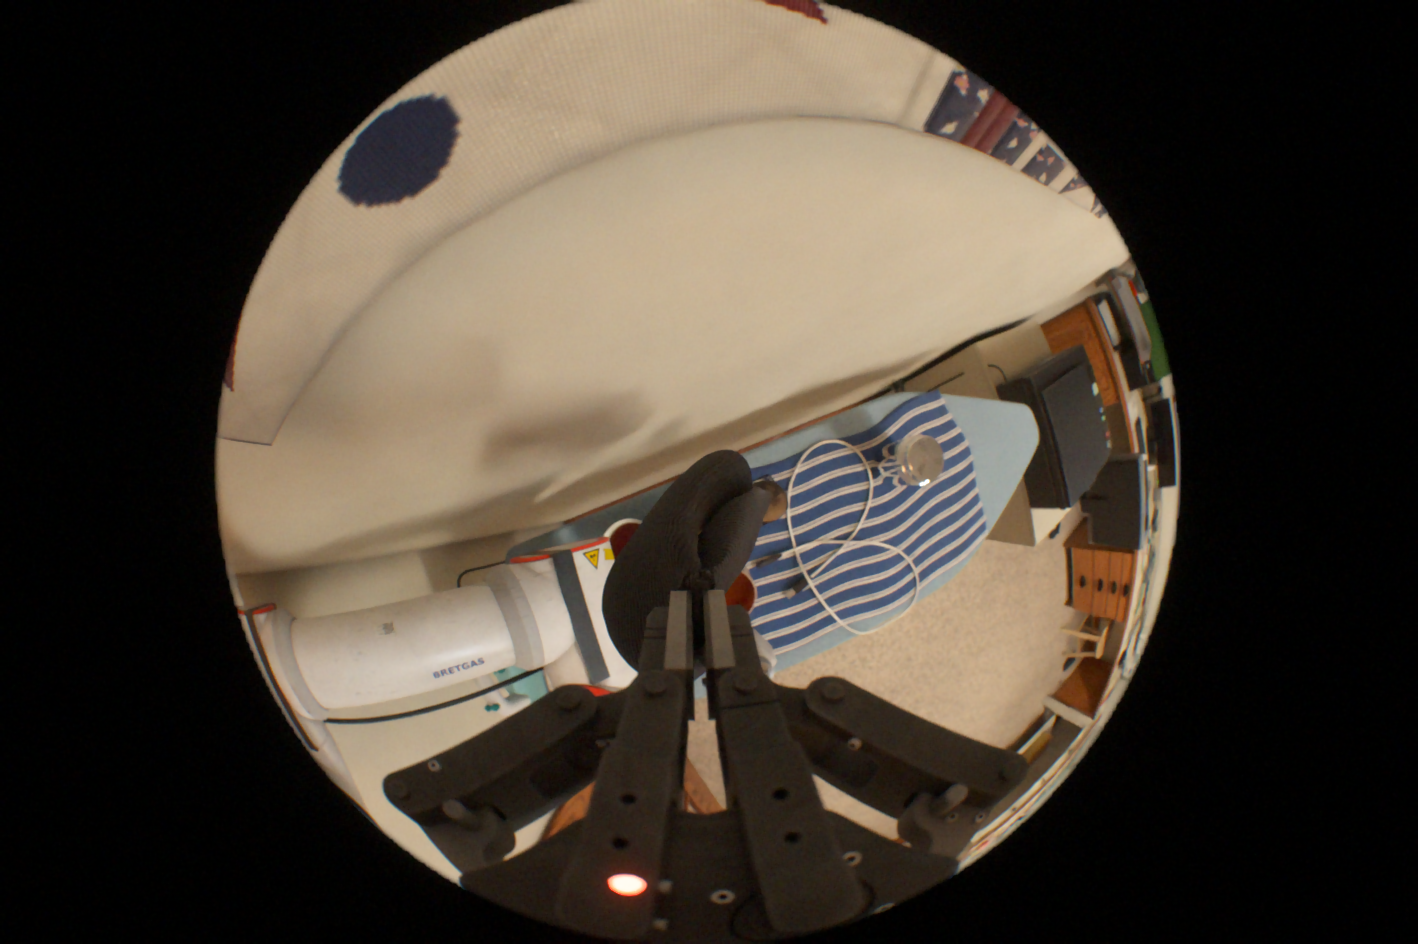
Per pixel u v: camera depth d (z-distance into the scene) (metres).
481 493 0.375
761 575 0.523
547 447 0.324
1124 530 0.606
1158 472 0.479
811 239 0.149
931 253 0.191
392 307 0.081
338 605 0.296
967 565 1.351
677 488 0.178
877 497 0.524
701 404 0.411
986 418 0.525
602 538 0.388
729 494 0.201
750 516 0.162
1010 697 1.265
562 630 0.300
